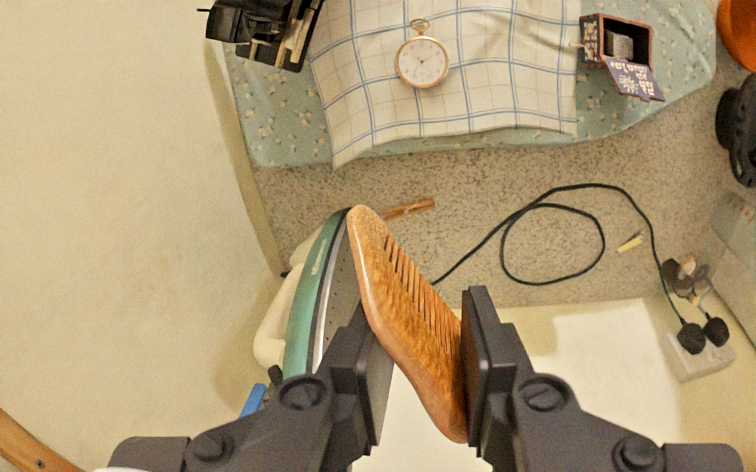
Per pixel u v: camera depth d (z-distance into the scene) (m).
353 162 0.364
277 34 0.205
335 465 0.050
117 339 0.173
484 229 0.390
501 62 0.230
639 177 0.304
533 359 0.373
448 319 0.100
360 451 0.054
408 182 0.369
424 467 0.272
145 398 0.189
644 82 0.165
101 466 0.118
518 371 0.056
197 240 0.285
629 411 0.260
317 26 0.232
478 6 0.204
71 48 0.107
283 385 0.052
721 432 0.161
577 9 0.183
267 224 0.435
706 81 0.170
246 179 0.378
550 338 0.397
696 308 0.350
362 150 0.300
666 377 0.275
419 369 0.068
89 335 0.147
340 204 0.401
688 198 0.297
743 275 0.269
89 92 0.138
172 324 0.240
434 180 0.363
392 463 0.281
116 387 0.161
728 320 0.295
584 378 0.324
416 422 0.324
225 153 0.330
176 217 0.254
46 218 0.116
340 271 0.300
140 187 0.207
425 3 0.211
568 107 0.239
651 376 0.288
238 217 0.362
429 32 0.225
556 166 0.324
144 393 0.190
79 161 0.141
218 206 0.321
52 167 0.118
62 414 0.103
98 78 0.143
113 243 0.179
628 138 0.282
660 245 0.351
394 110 0.272
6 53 0.053
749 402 0.160
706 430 0.179
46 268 0.115
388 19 0.224
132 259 0.199
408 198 0.382
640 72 0.168
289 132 0.300
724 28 0.124
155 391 0.203
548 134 0.260
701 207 0.297
